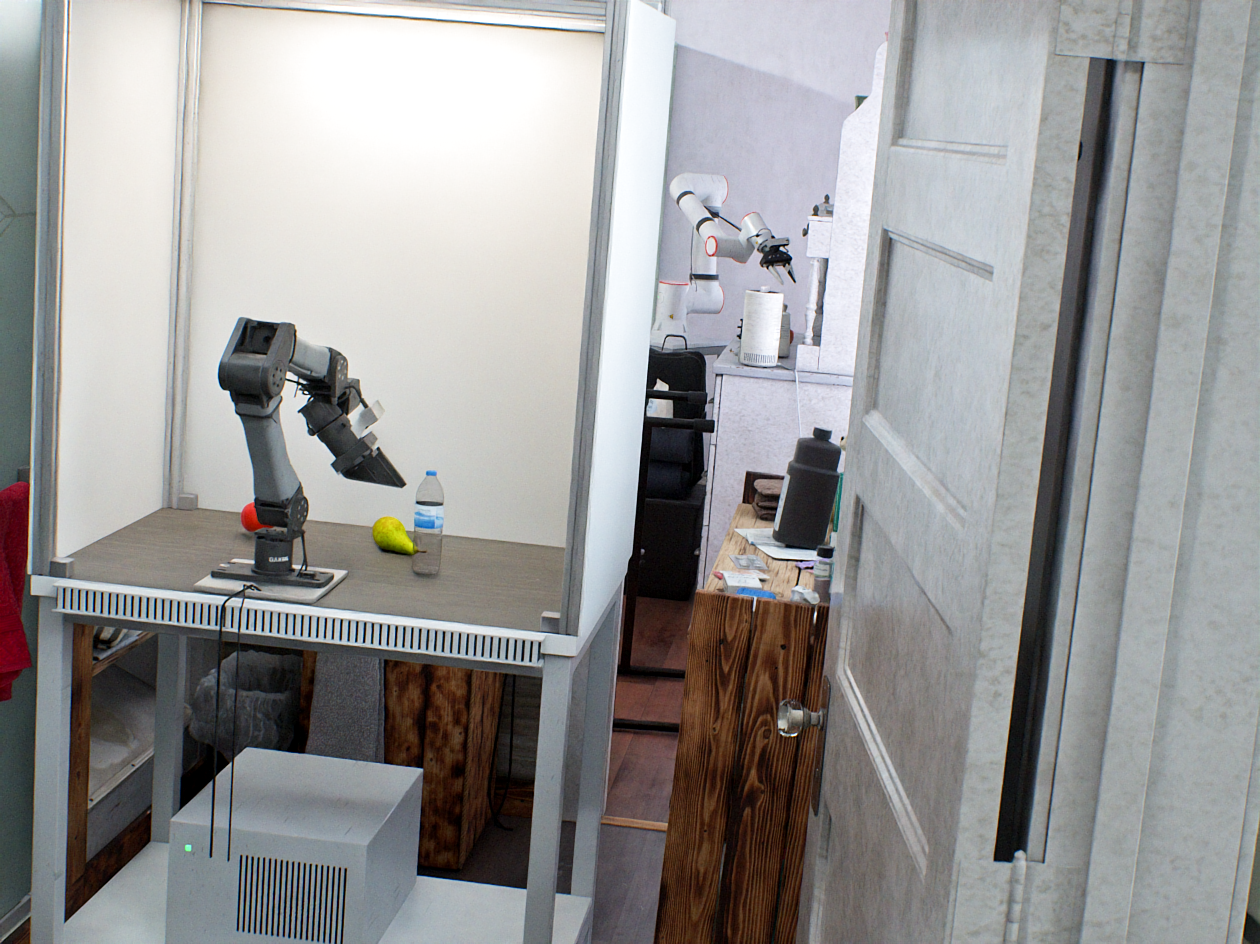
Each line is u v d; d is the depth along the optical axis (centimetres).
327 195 353.8
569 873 435.5
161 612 304.3
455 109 348.2
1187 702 164.1
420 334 355.9
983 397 169.6
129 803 420.4
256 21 350.2
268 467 307.0
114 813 412.0
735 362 638.1
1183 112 156.1
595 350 291.3
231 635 307.5
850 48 824.0
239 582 310.8
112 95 321.9
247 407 299.8
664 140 341.5
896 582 213.6
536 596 321.6
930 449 199.4
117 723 435.4
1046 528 195.3
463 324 354.6
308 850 322.9
